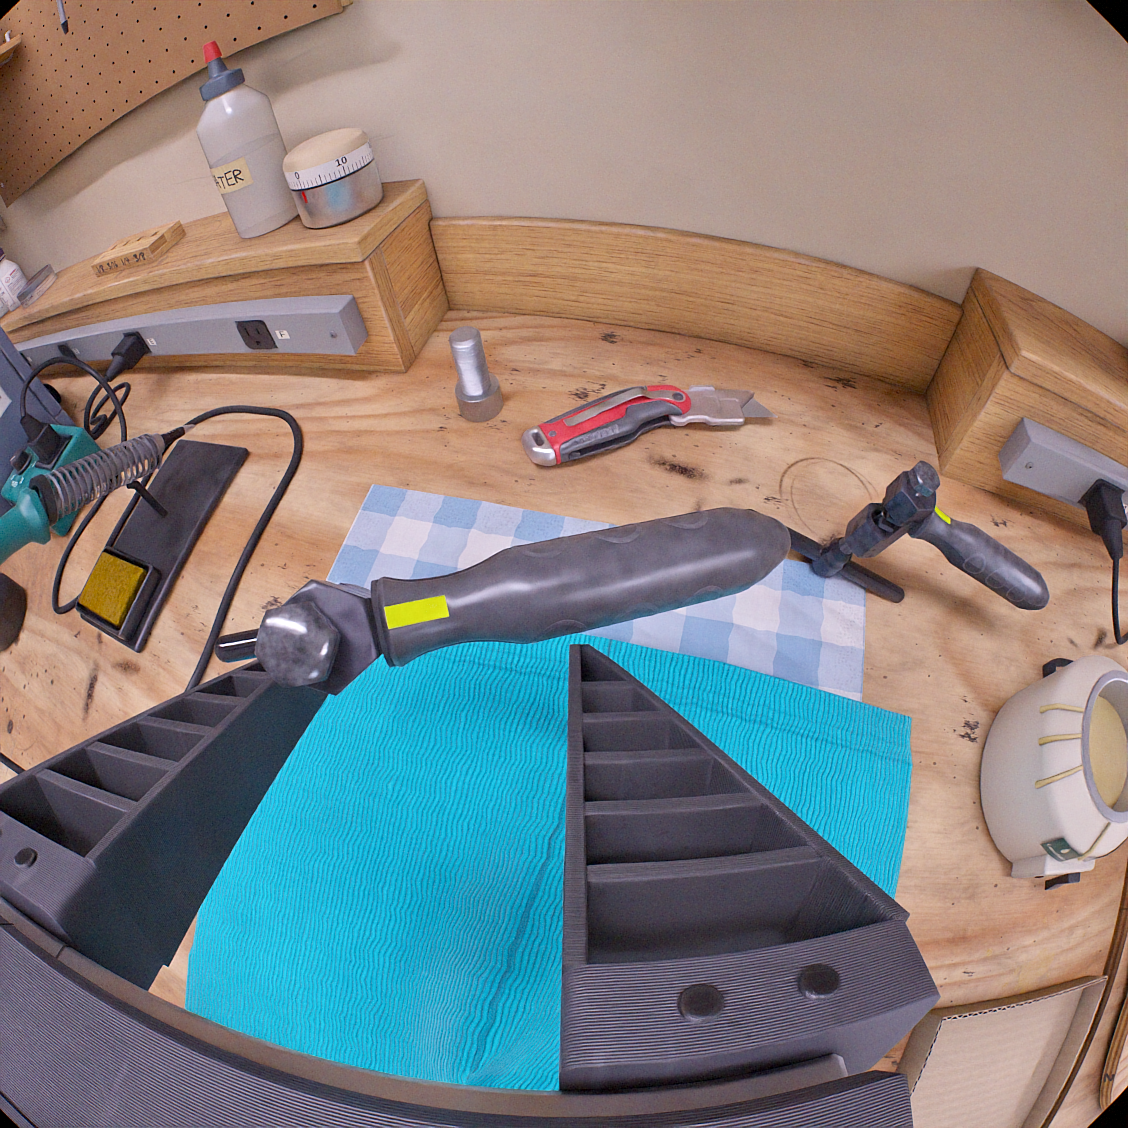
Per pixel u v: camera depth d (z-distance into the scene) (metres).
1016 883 0.188
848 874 0.052
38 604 0.331
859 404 0.356
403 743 0.261
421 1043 0.177
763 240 0.316
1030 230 0.209
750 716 0.255
